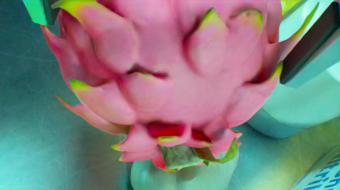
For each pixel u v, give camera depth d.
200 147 0.124
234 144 0.115
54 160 0.209
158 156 0.148
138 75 0.103
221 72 0.110
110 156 0.224
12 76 0.220
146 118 0.118
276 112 0.250
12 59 0.225
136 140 0.121
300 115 0.242
